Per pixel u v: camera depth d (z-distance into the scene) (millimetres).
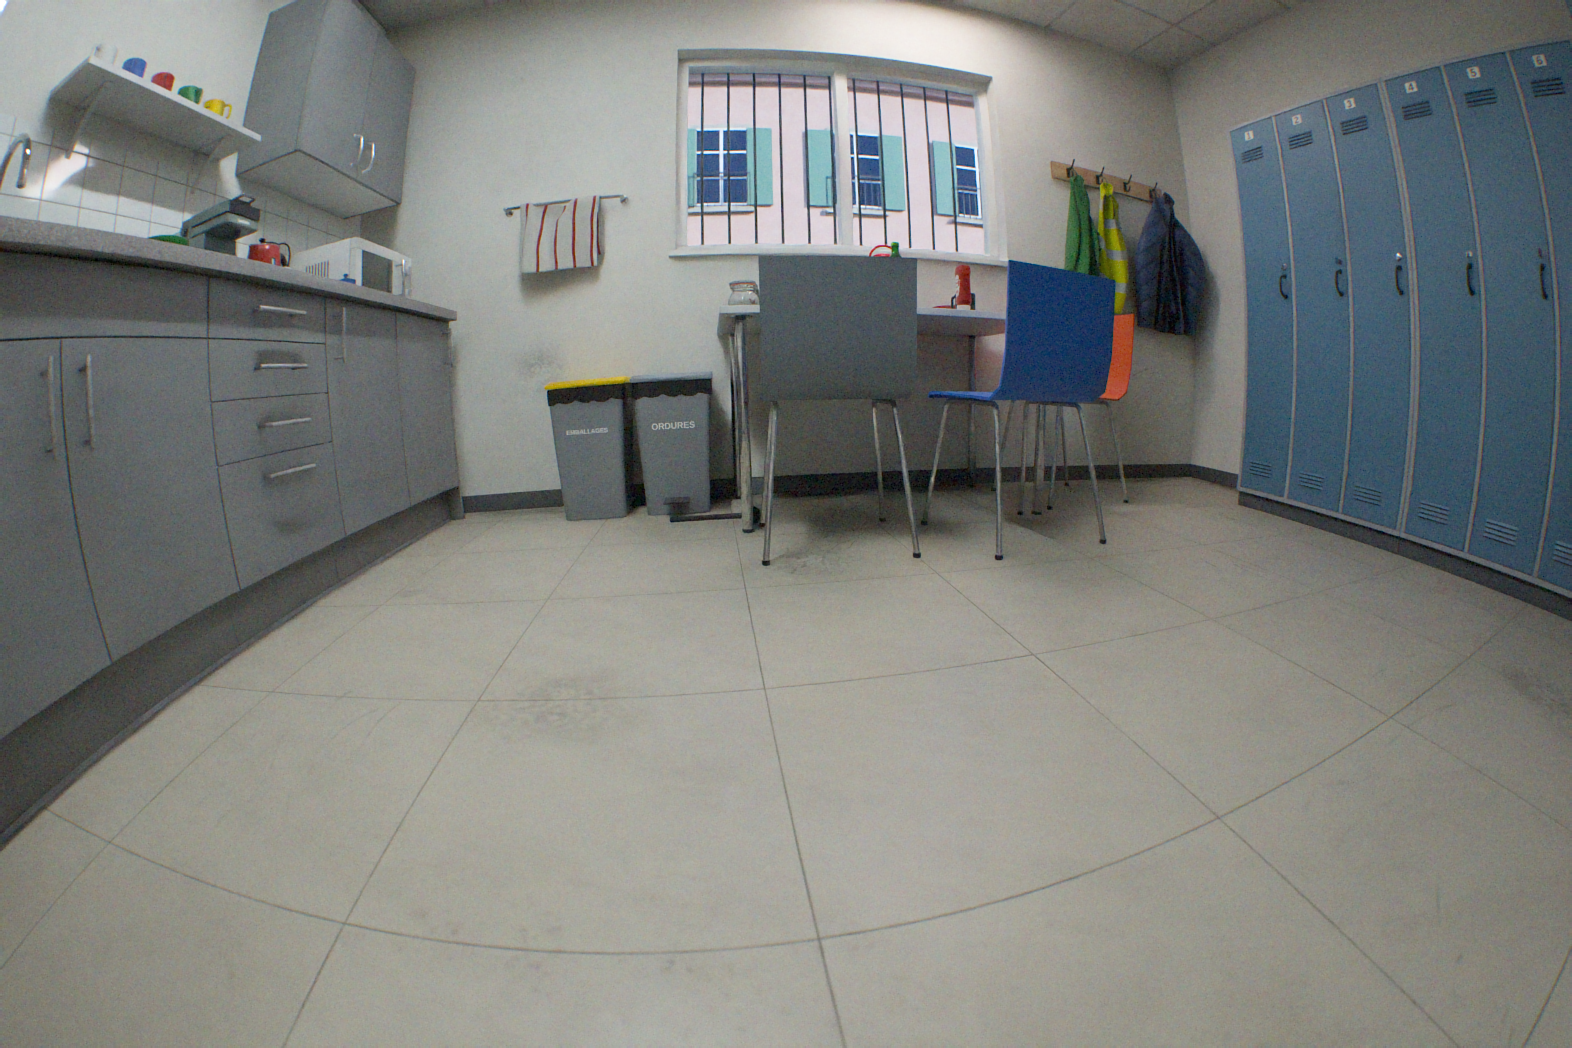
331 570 1377
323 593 1323
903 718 830
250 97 1040
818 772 711
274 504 1057
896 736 785
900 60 2239
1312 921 333
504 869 512
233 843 425
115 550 537
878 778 693
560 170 2155
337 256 1541
